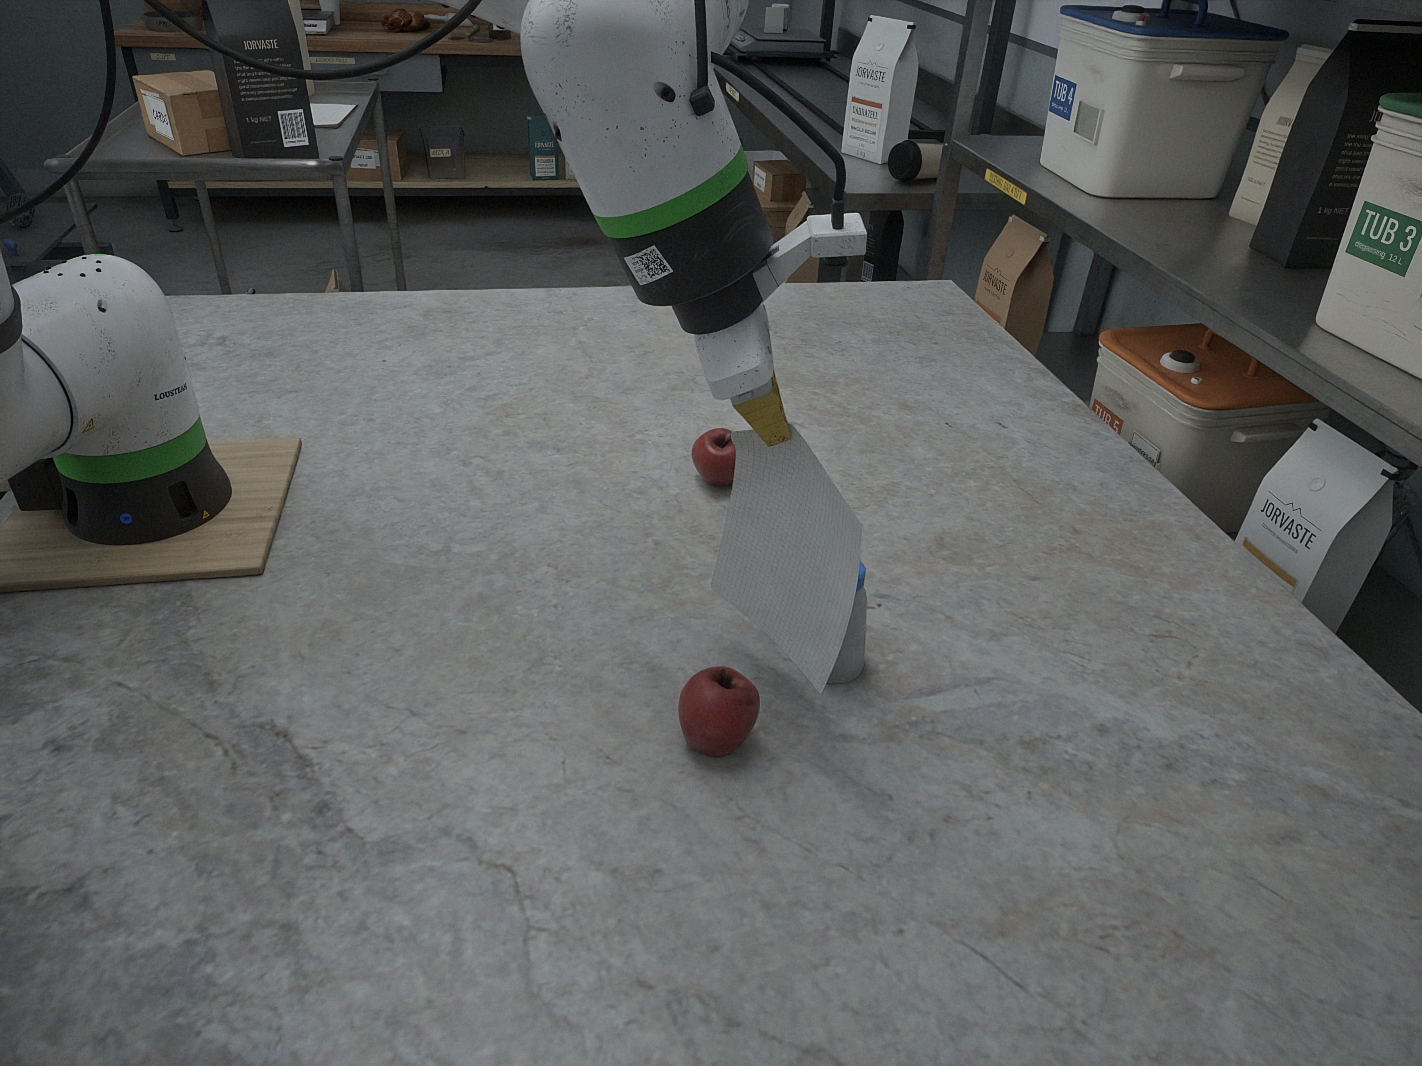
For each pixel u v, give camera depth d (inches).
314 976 24.43
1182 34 59.20
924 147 88.95
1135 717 33.57
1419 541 59.74
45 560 36.94
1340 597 51.42
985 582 39.57
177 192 157.32
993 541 42.06
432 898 26.41
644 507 42.85
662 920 26.22
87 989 23.86
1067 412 52.70
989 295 80.16
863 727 32.51
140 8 159.16
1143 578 40.37
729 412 50.69
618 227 23.81
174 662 33.38
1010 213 105.58
